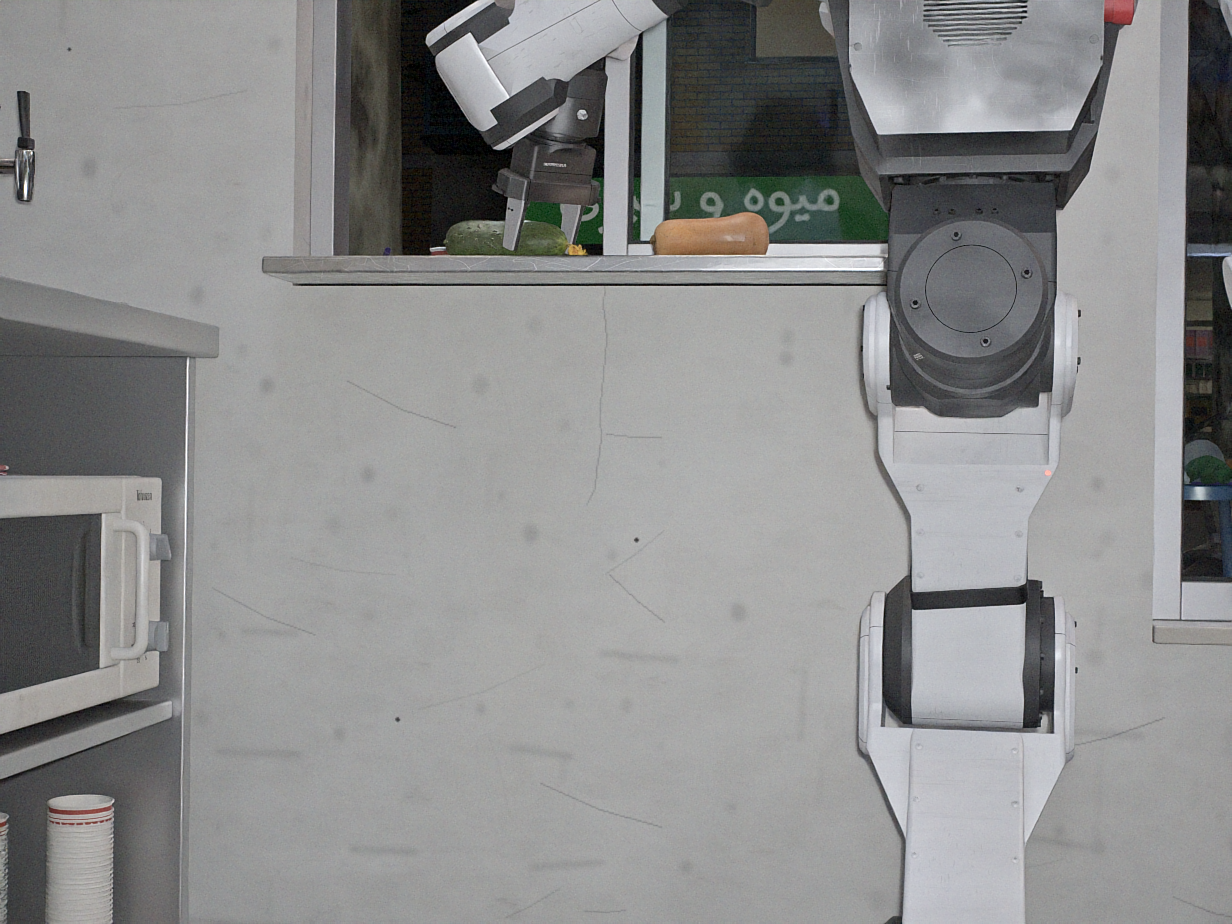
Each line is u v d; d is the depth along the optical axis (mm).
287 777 2157
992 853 1588
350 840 2147
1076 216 2042
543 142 1993
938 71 1430
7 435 2144
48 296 1685
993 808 1621
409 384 2140
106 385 2129
